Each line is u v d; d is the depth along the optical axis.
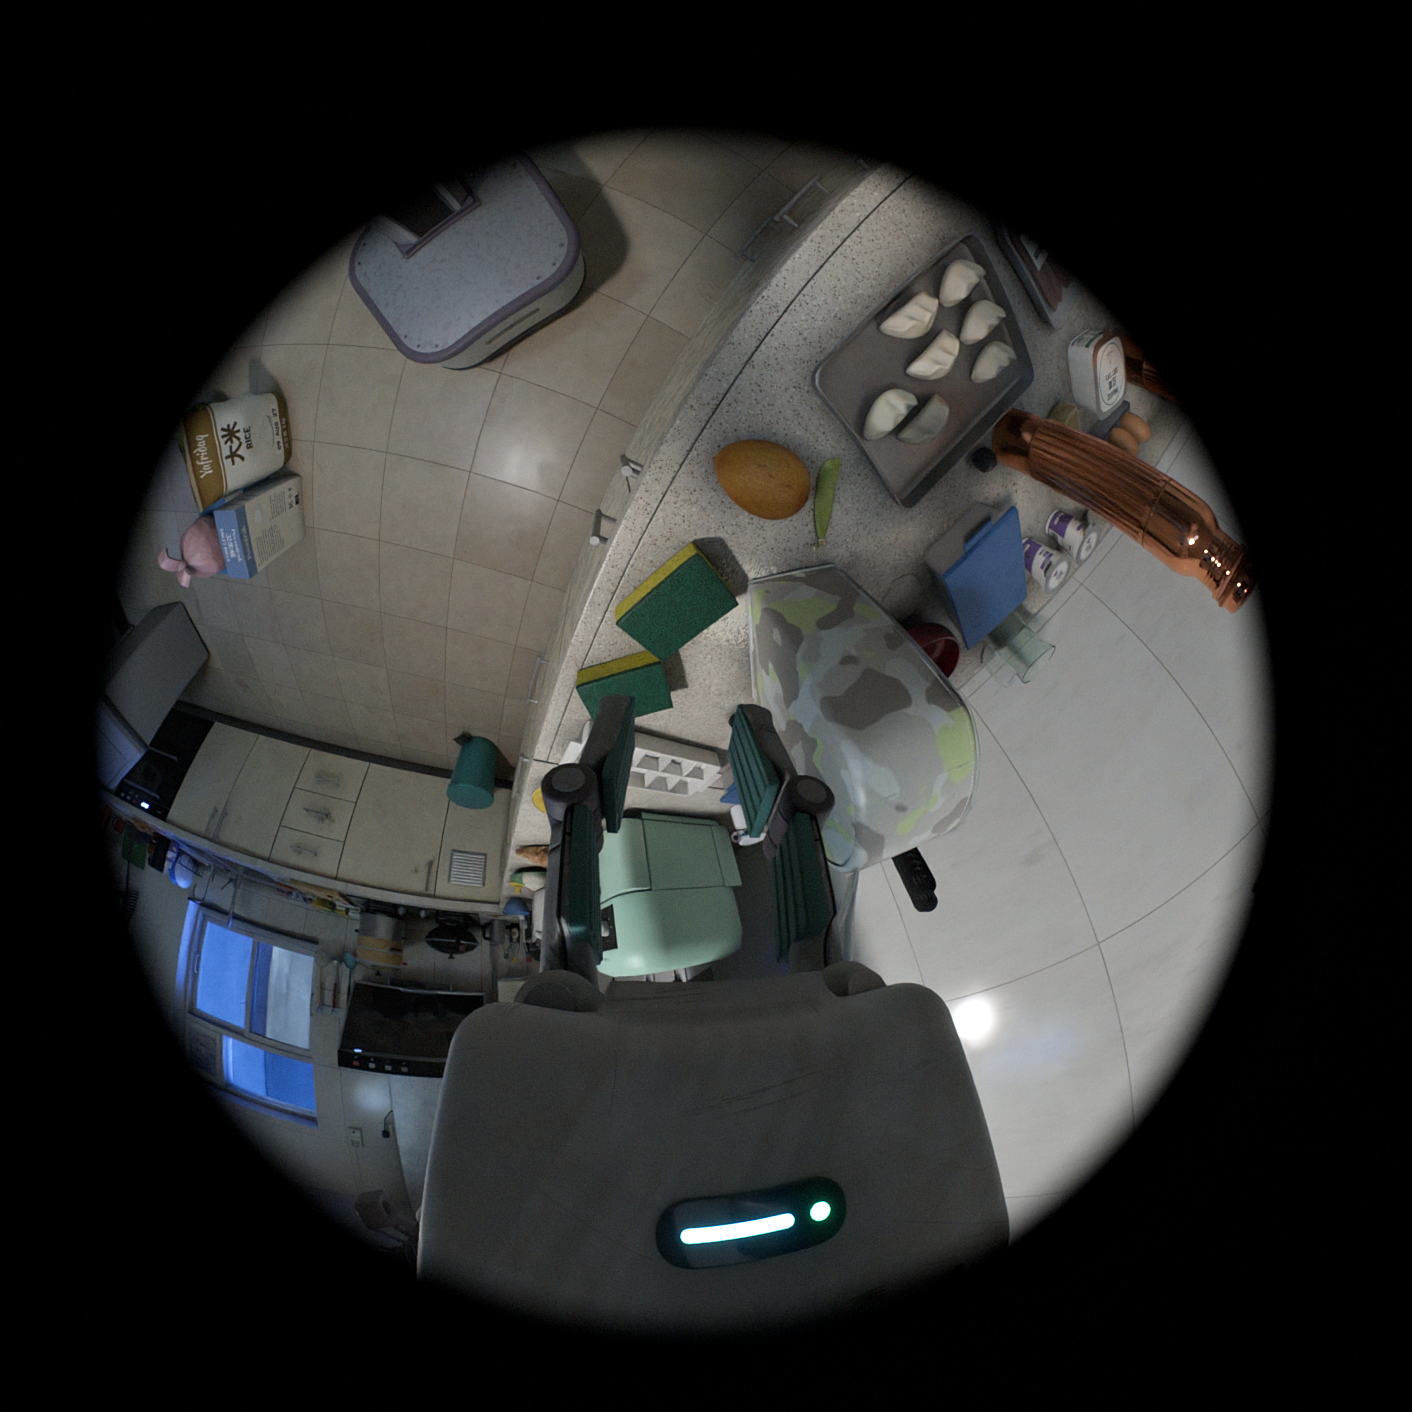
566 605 0.792
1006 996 0.266
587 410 0.636
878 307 0.096
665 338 0.508
